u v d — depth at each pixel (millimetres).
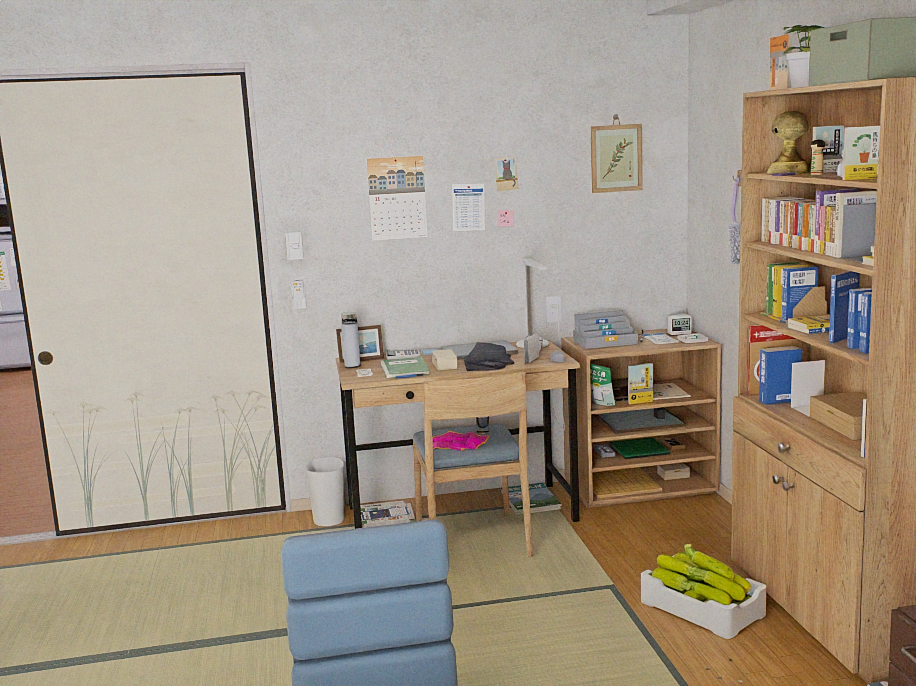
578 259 4440
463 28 4135
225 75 4026
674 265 4530
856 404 3066
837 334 2944
